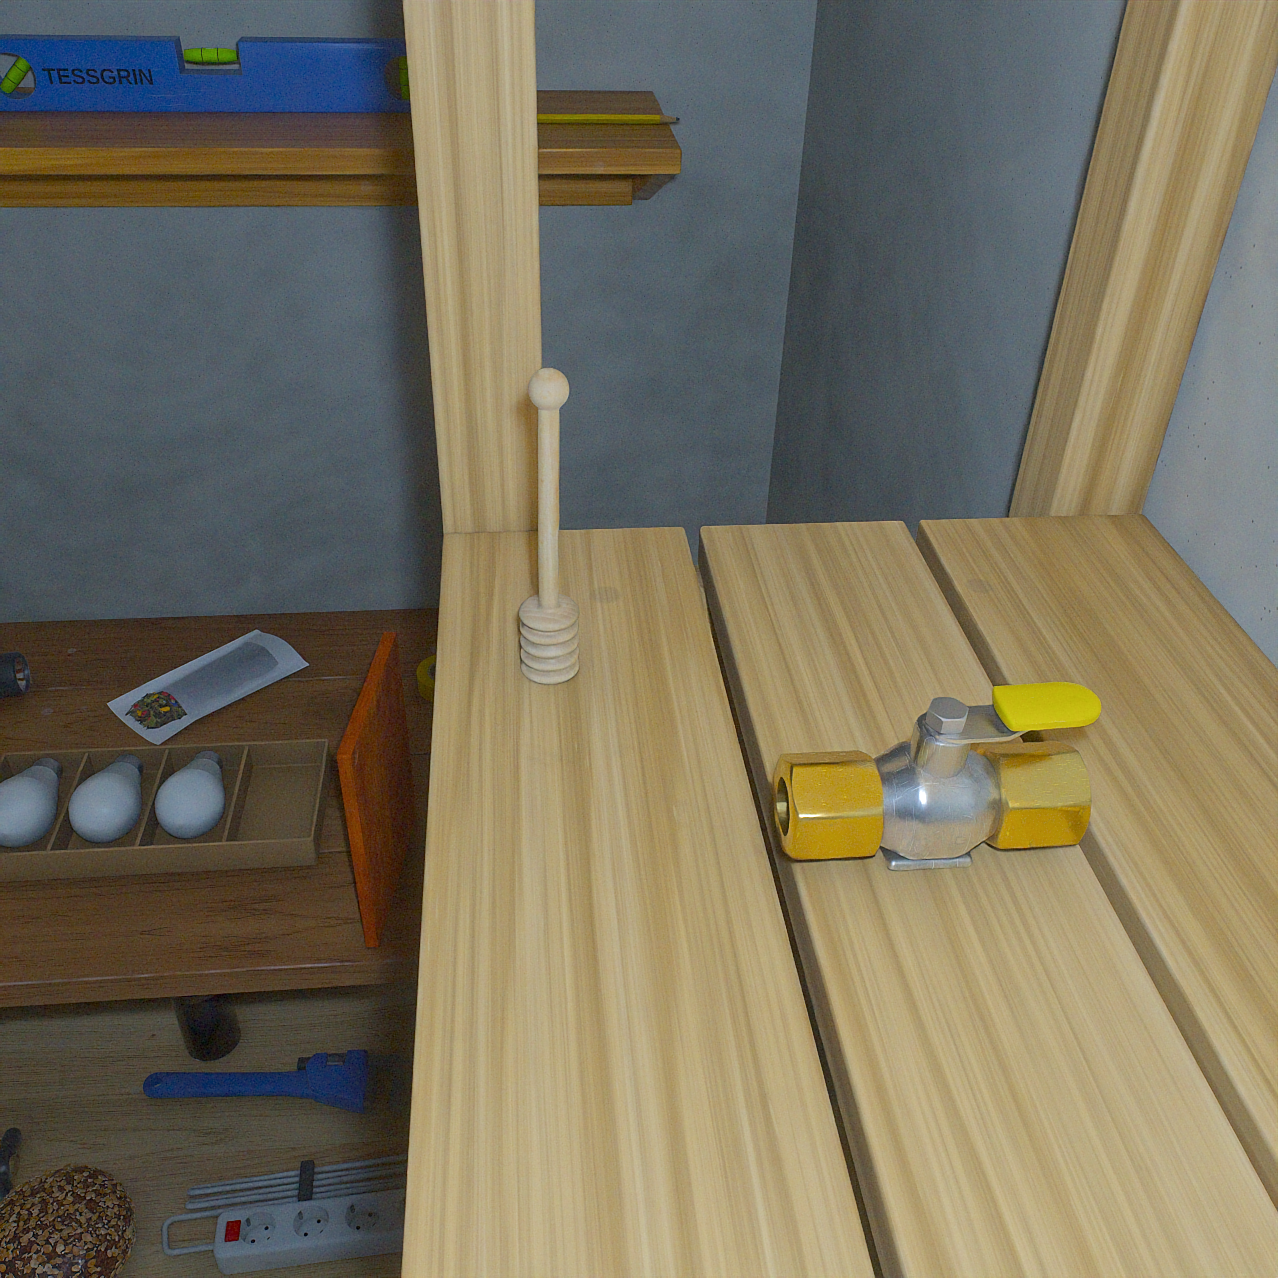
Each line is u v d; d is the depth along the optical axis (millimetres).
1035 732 410
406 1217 267
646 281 1189
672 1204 271
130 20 1017
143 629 1328
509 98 408
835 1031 312
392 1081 1590
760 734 403
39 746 1169
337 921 1004
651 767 388
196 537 1303
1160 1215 272
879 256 910
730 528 510
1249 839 368
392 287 1168
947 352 776
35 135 910
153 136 916
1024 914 342
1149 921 341
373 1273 1389
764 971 324
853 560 492
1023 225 655
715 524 1357
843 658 438
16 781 1042
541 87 1078
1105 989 322
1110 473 517
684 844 361
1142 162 443
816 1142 284
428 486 1295
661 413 1272
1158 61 427
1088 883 352
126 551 1304
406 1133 1530
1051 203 621
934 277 795
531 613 410
